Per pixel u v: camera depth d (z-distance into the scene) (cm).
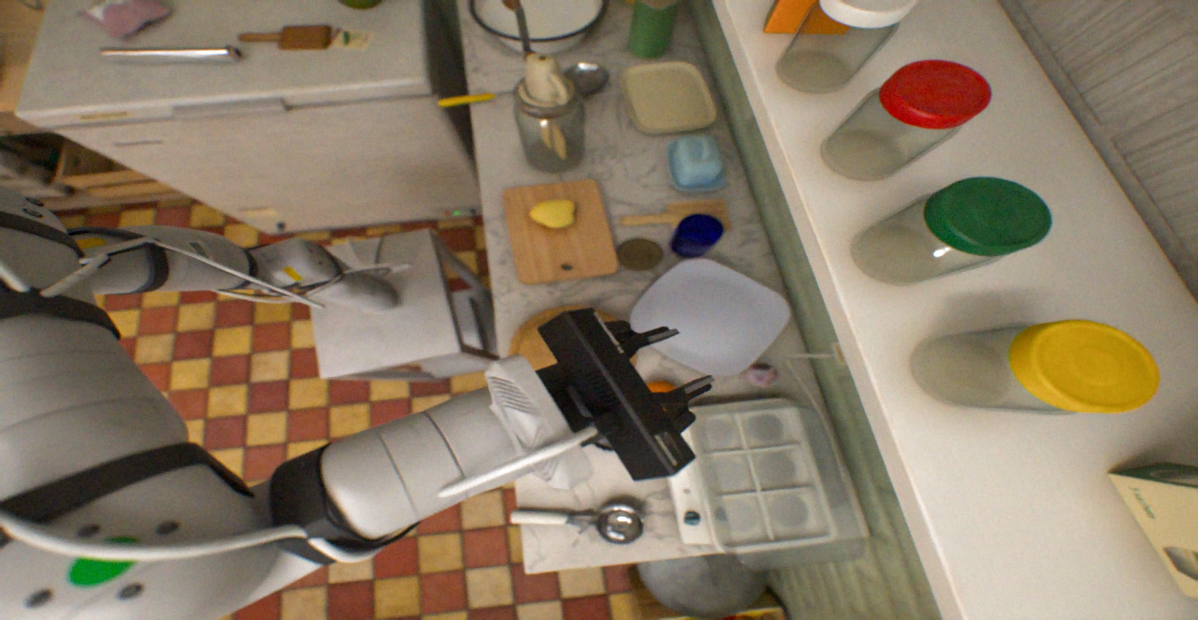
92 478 16.0
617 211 86.4
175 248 39.7
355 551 19.1
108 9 99.9
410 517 20.4
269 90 98.7
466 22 102.9
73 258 26.3
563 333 23.2
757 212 85.9
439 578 140.4
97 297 172.8
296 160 126.3
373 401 158.8
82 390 19.1
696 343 77.0
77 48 103.2
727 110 93.3
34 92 99.1
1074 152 31.9
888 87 25.2
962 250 22.6
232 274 44.7
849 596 78.2
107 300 172.4
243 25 104.9
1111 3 30.1
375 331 92.2
